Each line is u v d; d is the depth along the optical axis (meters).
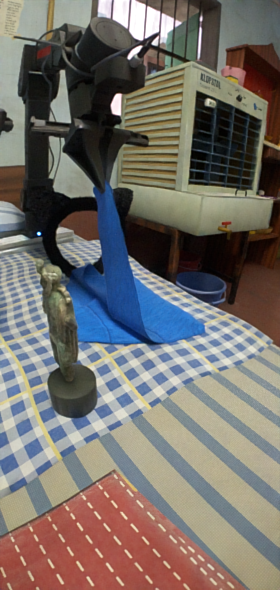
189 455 0.192
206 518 0.144
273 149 1.489
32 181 0.550
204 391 0.258
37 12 0.699
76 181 1.164
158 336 0.334
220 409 0.237
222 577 0.106
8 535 0.118
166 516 0.146
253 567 0.112
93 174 0.312
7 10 0.637
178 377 0.275
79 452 0.188
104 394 0.247
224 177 1.071
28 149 0.517
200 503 0.155
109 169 0.303
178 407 0.238
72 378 0.222
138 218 1.191
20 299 0.405
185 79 0.764
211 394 0.255
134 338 0.331
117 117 0.290
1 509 0.136
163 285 0.485
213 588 0.098
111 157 0.302
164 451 0.195
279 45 1.534
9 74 0.775
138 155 1.084
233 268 1.782
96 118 0.288
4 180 0.926
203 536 0.133
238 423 0.221
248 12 1.234
